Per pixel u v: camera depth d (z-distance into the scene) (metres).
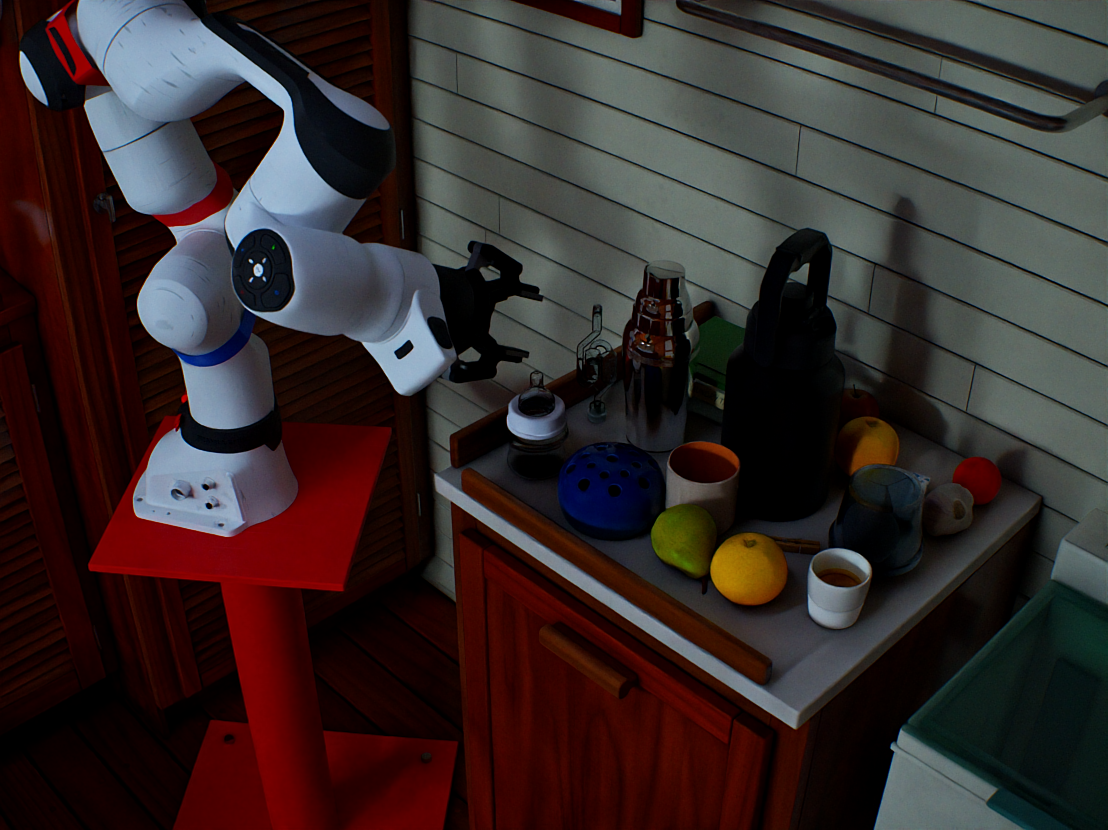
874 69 1.332
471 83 2.026
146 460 1.853
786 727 1.333
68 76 1.335
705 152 1.742
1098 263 1.387
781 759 1.359
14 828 2.174
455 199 2.170
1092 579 1.394
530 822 1.786
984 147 1.436
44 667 2.230
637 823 1.585
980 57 1.392
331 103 1.131
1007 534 1.512
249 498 1.722
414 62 2.106
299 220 1.155
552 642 1.489
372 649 2.577
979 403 1.579
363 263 1.142
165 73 1.220
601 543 1.486
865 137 1.549
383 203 2.177
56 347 1.953
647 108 1.785
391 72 2.074
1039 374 1.499
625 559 1.464
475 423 1.592
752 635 1.365
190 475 1.711
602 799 1.622
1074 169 1.364
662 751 1.483
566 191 1.969
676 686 1.406
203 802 2.230
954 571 1.446
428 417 2.488
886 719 1.471
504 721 1.720
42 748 2.327
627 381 1.582
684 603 1.406
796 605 1.403
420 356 1.190
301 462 1.855
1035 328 1.479
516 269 1.327
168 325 1.507
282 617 1.865
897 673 1.431
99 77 1.349
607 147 1.870
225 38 1.197
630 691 1.481
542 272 2.083
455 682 2.508
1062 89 1.335
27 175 1.783
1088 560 1.389
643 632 1.447
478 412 2.362
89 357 1.909
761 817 1.424
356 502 1.783
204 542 1.709
